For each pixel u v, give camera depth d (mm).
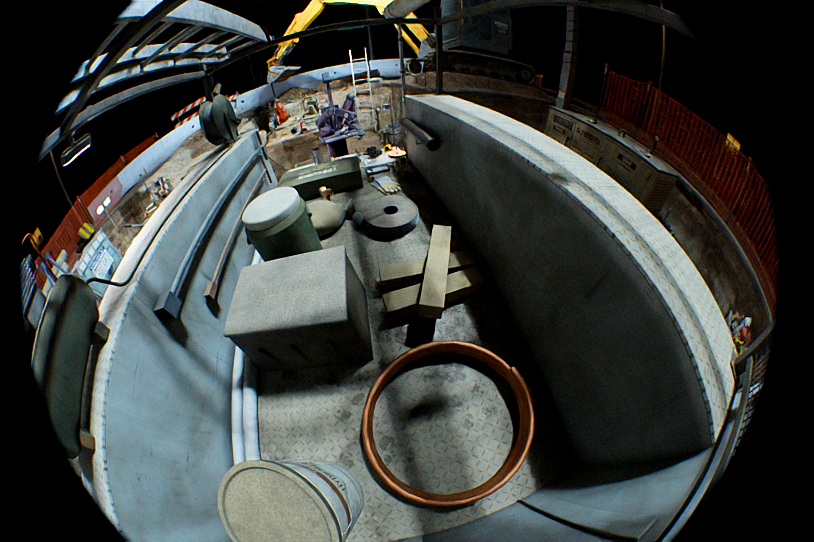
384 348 859
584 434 457
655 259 297
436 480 537
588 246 441
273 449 598
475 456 576
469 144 882
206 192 777
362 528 425
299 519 243
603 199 441
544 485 452
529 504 371
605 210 407
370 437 591
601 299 421
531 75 3113
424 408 703
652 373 254
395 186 1571
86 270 1061
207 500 286
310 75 6101
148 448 207
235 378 718
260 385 761
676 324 203
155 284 445
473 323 900
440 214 1375
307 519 245
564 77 1725
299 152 3321
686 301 217
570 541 130
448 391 735
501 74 3089
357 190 1634
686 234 1427
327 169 1611
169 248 530
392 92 4755
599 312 431
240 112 5818
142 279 388
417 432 651
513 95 3076
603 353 418
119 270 418
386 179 1649
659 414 204
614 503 150
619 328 365
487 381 743
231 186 948
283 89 6068
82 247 1415
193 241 641
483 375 759
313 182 1522
